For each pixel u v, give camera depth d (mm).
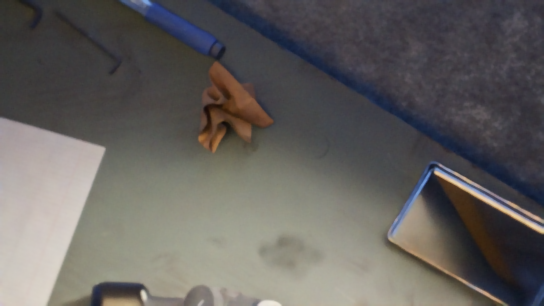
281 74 2130
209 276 2019
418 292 2009
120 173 2076
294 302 2005
